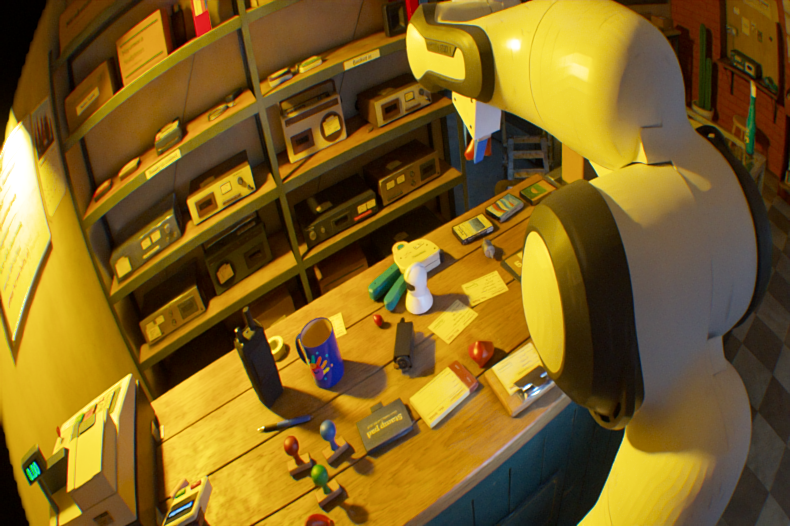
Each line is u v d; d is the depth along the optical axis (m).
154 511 0.722
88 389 1.186
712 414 0.201
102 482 0.562
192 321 2.036
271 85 1.890
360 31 2.292
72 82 1.401
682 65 3.852
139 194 1.922
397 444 0.836
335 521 0.737
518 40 0.333
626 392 0.214
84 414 0.769
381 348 1.023
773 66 2.548
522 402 0.833
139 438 0.791
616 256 0.206
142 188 1.923
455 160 3.885
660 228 0.209
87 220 1.466
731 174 0.225
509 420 0.829
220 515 0.759
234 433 0.906
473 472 0.767
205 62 1.889
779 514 1.156
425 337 1.024
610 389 0.220
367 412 0.902
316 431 0.885
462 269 1.171
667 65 0.224
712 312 0.213
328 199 2.389
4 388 0.466
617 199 0.222
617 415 0.233
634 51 0.223
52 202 1.115
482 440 0.810
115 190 1.544
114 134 1.709
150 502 0.719
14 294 0.660
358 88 2.427
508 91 0.365
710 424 0.199
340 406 0.923
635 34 0.224
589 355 0.215
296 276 2.663
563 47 0.268
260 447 0.872
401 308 1.107
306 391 0.966
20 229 0.752
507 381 0.872
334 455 0.823
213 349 2.279
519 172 2.968
